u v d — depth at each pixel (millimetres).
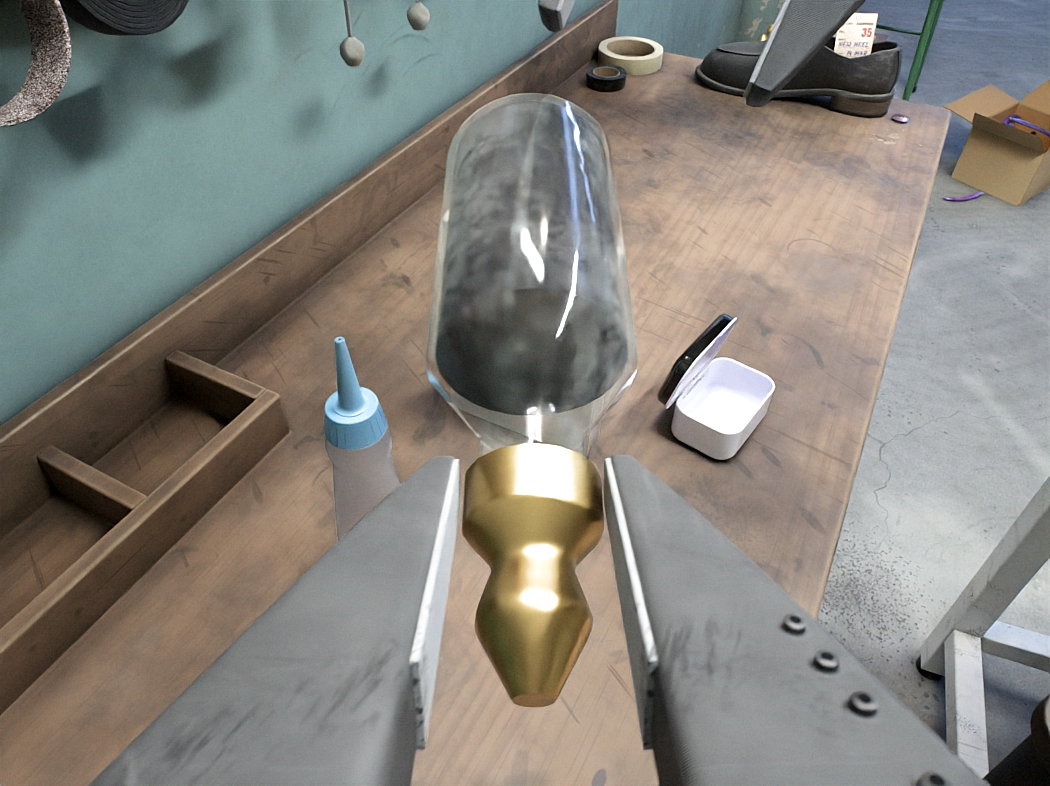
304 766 85
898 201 946
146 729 91
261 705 94
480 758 460
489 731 472
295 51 693
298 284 779
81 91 526
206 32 601
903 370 1646
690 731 90
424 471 155
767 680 97
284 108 705
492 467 157
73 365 594
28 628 470
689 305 787
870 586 1258
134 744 89
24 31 480
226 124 650
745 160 1018
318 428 655
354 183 810
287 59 687
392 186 871
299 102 719
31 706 478
